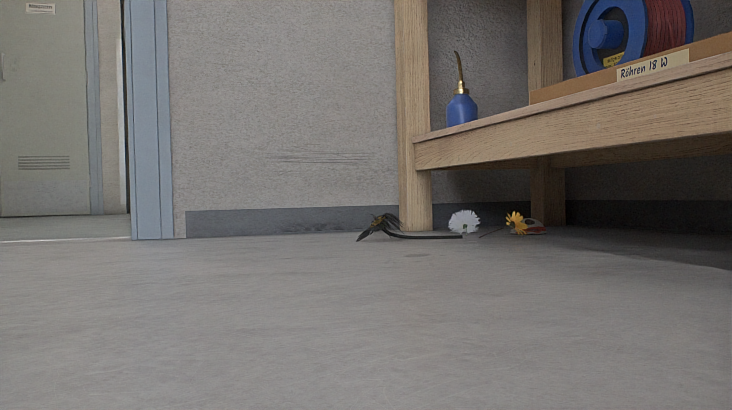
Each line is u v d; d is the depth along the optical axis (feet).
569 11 6.107
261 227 5.711
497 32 6.312
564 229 5.460
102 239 5.673
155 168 5.463
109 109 16.067
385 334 1.543
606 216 5.619
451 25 6.186
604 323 1.606
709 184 4.546
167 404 1.056
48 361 1.362
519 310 1.810
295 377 1.195
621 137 2.991
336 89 5.901
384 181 6.028
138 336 1.590
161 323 1.750
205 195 5.610
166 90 5.480
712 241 3.911
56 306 2.080
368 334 1.547
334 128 5.900
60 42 15.738
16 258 3.933
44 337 1.606
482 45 6.272
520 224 4.714
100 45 15.998
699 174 4.631
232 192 5.669
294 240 4.927
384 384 1.137
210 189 5.620
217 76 5.626
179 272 2.961
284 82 5.778
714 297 1.942
